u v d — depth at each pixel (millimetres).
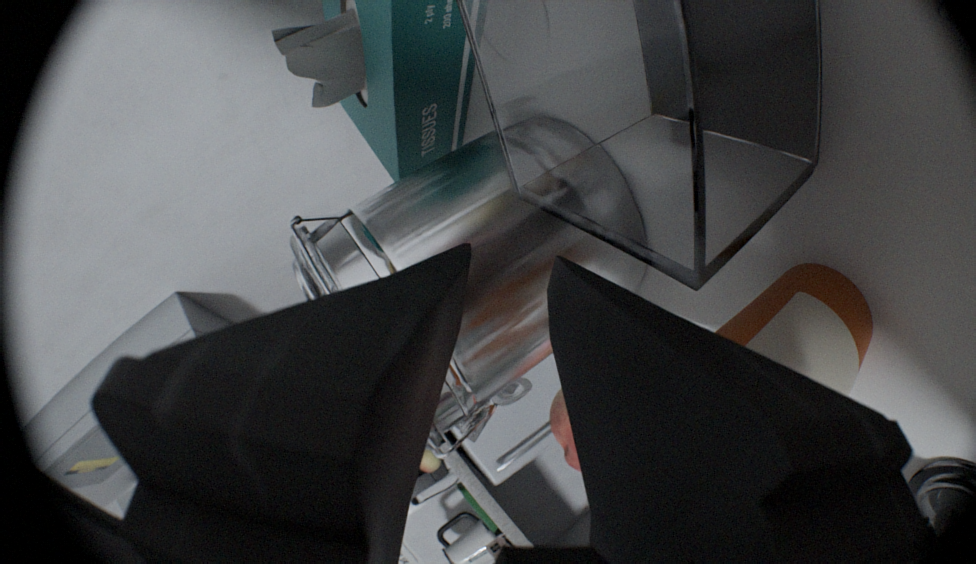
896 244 112
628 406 67
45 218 262
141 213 390
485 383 210
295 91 430
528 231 203
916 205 98
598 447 75
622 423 68
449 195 205
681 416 53
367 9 211
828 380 114
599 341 78
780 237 159
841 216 129
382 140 326
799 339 121
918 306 112
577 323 88
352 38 245
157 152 344
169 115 320
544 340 221
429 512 1629
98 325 463
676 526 50
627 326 69
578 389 86
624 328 70
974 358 93
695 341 61
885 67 86
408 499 68
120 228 377
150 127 311
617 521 65
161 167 365
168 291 559
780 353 118
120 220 368
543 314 211
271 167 519
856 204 120
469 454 1199
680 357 55
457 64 264
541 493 1739
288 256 775
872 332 136
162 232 448
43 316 340
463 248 99
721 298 210
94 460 560
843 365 118
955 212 85
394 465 50
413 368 52
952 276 94
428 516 1623
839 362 118
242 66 343
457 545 1353
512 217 203
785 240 158
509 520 1110
